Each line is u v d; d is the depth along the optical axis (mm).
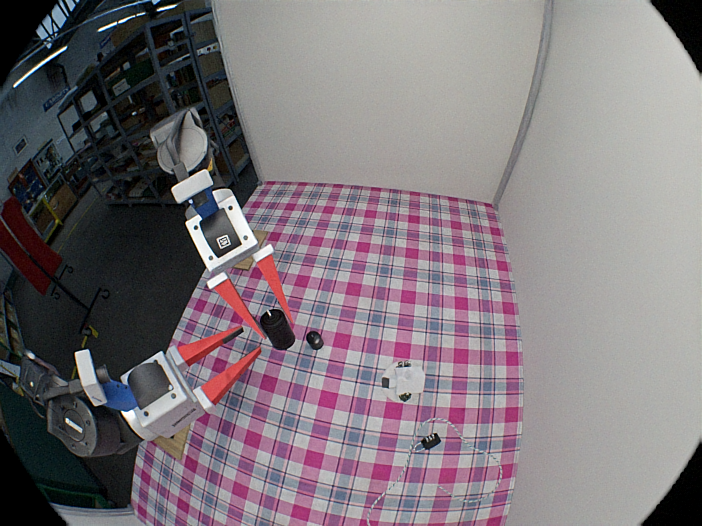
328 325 627
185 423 195
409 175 879
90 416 88
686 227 95
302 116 758
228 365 561
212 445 426
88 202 2899
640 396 131
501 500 308
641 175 181
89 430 80
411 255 750
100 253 1977
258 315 649
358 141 807
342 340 602
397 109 684
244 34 512
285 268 741
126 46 884
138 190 2279
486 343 568
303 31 509
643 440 83
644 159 167
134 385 153
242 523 298
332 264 743
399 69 575
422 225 824
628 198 221
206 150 202
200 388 211
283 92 688
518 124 604
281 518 323
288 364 566
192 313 652
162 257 1862
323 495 369
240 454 420
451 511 318
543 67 412
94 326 1403
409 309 644
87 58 2225
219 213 243
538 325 491
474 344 570
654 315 151
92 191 3172
